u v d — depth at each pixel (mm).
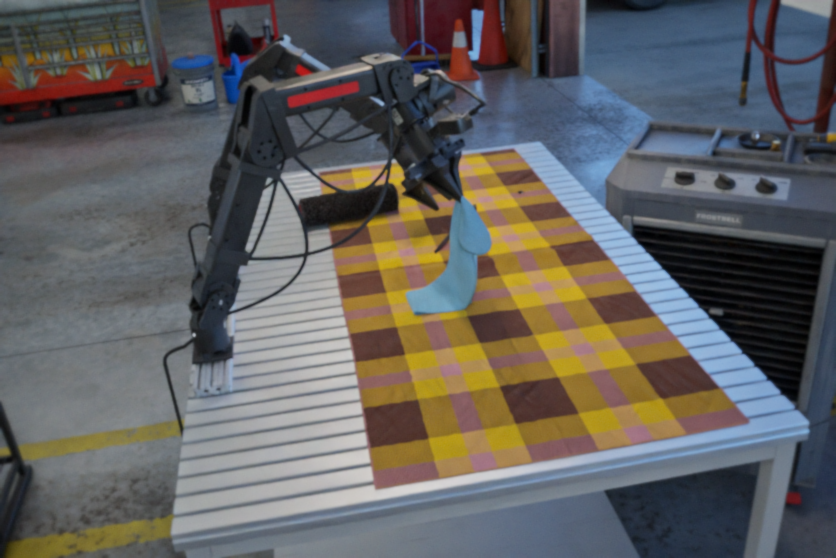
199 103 6165
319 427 1251
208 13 10175
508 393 1294
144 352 3210
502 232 1819
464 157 2260
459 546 1922
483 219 1887
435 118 5655
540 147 2295
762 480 1255
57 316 3515
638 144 2194
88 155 5461
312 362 1411
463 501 1127
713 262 2169
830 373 2053
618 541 1901
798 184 1935
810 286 2024
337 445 1210
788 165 1970
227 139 1768
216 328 1377
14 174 5226
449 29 7022
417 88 1393
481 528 1968
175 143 5557
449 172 1439
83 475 2580
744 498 2305
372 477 1144
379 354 1418
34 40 5983
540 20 6251
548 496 1164
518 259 1687
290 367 1401
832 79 2552
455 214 1452
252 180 1312
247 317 1562
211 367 1382
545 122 5421
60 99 6549
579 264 1661
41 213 4591
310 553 1932
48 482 2560
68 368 3142
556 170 2137
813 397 2070
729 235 1965
